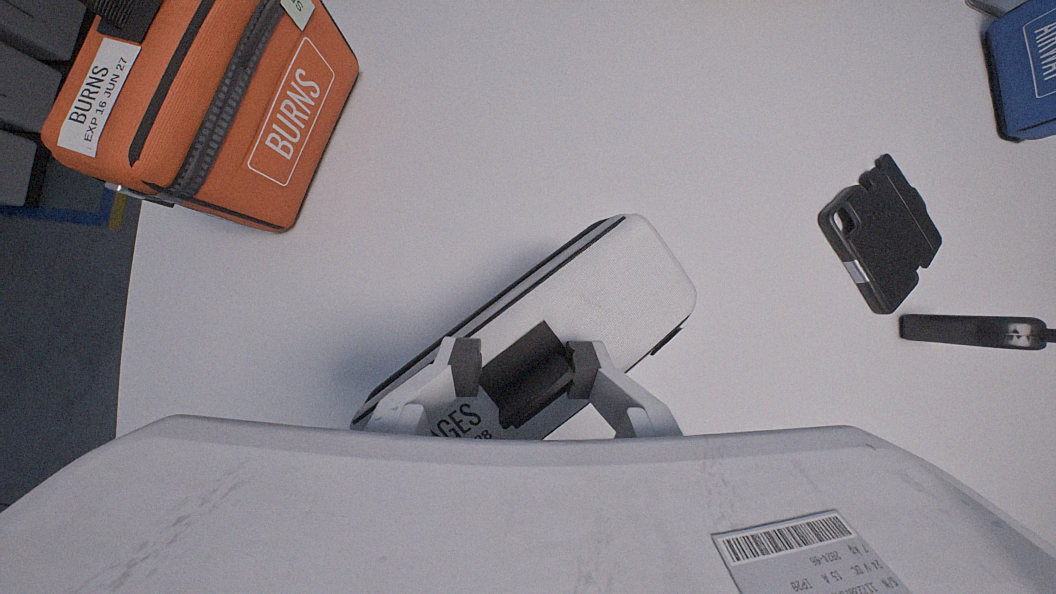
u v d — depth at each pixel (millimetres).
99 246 859
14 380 814
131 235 870
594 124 241
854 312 253
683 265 241
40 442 813
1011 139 282
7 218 835
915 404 254
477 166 232
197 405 208
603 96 243
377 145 227
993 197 275
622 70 246
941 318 224
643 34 249
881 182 251
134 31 102
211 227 215
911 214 255
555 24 243
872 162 262
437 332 225
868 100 266
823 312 250
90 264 854
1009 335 186
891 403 252
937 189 268
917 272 248
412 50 233
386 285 223
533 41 241
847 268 252
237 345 212
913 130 269
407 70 232
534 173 235
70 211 855
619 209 239
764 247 248
